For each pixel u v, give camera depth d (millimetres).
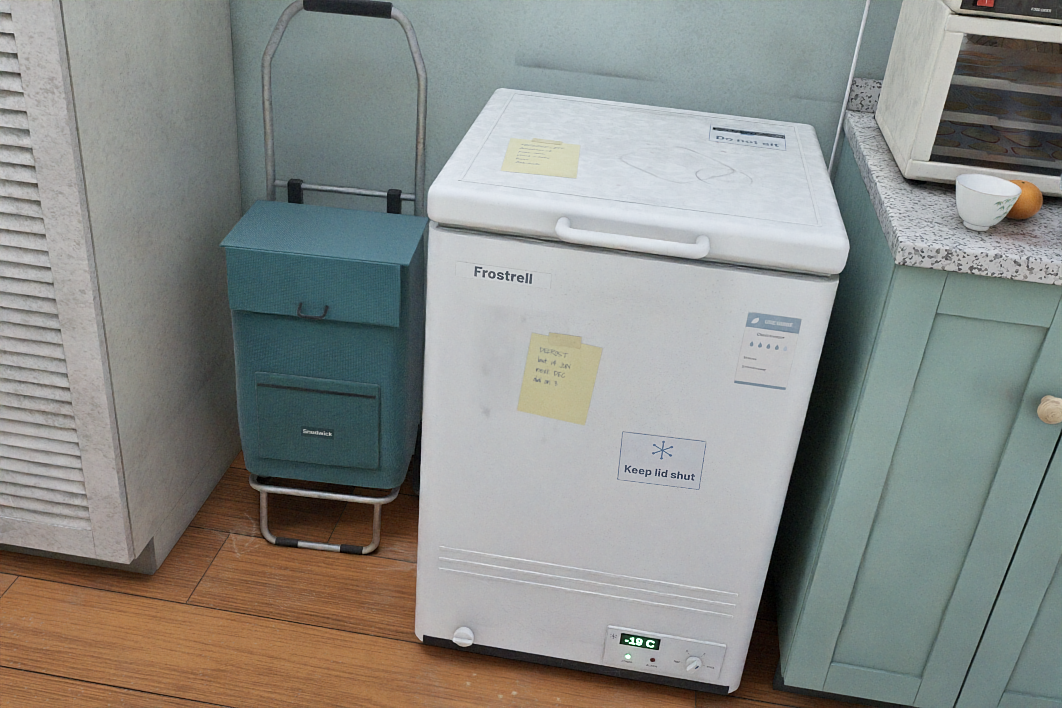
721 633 1666
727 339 1420
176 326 1863
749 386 1449
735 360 1433
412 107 1938
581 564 1642
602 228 1368
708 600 1637
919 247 1300
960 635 1592
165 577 1916
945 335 1372
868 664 1653
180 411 1932
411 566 1993
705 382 1456
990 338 1365
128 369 1705
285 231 1791
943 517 1504
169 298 1819
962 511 1495
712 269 1375
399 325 1766
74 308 1579
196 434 2021
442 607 1728
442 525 1646
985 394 1403
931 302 1347
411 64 1901
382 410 1864
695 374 1453
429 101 1928
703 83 1839
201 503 2095
